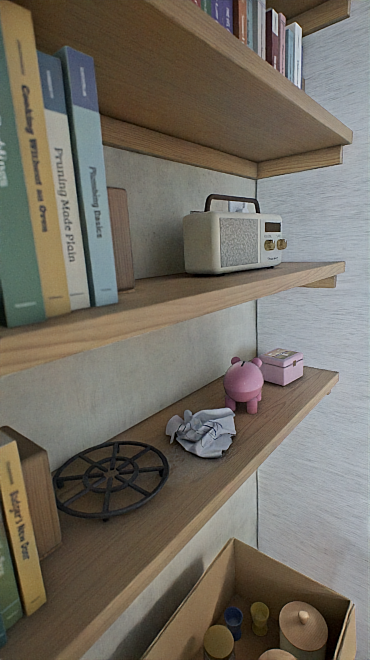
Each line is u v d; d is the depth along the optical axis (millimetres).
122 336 327
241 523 1170
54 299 315
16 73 269
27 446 407
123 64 409
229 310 958
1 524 319
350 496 1005
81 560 407
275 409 750
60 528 456
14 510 322
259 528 1258
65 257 331
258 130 674
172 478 543
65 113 315
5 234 264
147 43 369
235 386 717
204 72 438
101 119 553
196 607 826
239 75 450
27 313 284
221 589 925
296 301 980
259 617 906
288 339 1022
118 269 449
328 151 825
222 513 1058
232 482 532
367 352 889
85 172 330
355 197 829
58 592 370
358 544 1022
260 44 640
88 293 355
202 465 572
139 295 430
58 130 311
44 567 401
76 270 342
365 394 915
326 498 1056
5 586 329
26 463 381
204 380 901
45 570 397
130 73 430
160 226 713
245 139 727
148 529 447
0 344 241
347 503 1016
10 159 261
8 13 260
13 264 271
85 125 325
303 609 808
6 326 276
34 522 396
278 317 1027
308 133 709
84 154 327
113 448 608
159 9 319
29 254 280
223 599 941
